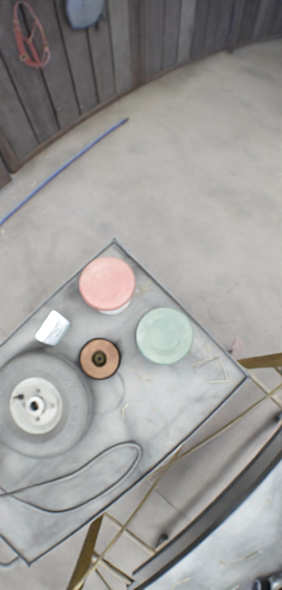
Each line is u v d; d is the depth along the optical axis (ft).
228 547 1.397
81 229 5.085
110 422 2.221
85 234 5.067
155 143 5.351
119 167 5.275
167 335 1.953
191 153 5.287
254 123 5.414
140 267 2.387
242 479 2.544
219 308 4.787
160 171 5.231
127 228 5.056
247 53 5.968
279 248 4.919
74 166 5.320
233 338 4.705
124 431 2.207
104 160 5.316
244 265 4.887
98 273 2.034
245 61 5.876
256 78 5.722
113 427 2.214
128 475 2.126
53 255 5.028
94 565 1.838
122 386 2.260
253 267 4.877
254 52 5.990
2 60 3.011
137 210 5.107
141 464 2.163
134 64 4.854
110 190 5.194
